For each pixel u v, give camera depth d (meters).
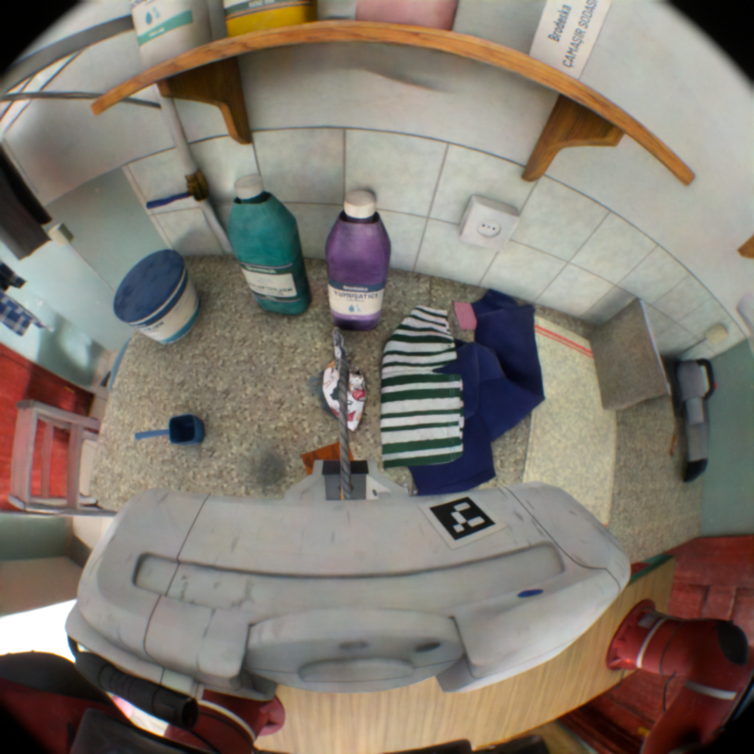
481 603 0.058
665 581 0.340
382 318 0.517
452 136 0.274
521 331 0.528
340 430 0.146
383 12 0.075
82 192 0.284
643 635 0.243
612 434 0.474
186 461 0.402
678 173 0.090
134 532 0.067
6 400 0.536
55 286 0.613
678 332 0.465
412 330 0.493
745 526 0.219
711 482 0.420
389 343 0.481
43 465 0.621
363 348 0.494
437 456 0.434
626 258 0.358
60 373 0.931
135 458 0.390
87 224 0.381
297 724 0.237
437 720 0.255
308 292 0.487
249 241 0.326
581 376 0.513
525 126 0.225
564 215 0.336
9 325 0.163
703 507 0.425
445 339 0.480
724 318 0.322
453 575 0.071
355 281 0.369
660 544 0.390
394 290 0.542
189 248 0.523
